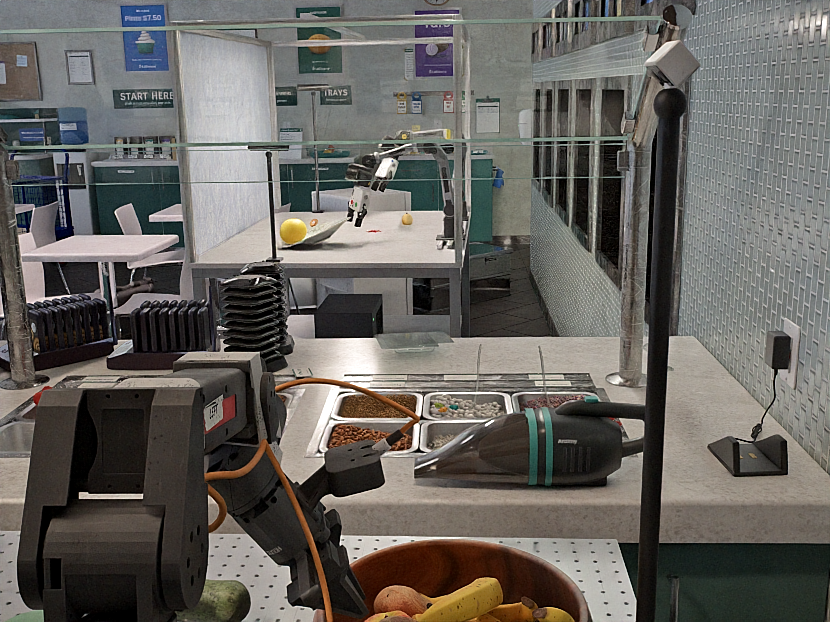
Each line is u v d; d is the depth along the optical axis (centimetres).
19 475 150.5
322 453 156.9
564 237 496.4
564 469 138.6
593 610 112.2
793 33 160.2
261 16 843.6
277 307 215.5
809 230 153.9
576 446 138.0
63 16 850.9
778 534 137.4
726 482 143.0
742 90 188.8
